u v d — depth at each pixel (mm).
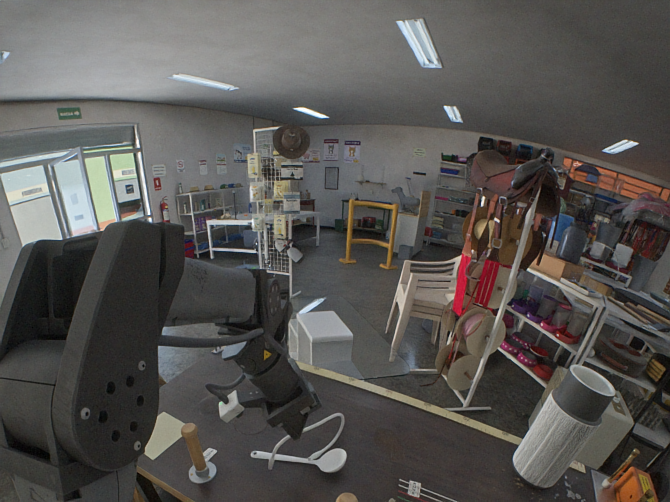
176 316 195
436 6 1161
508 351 2195
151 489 816
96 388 120
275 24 1579
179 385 794
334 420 690
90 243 128
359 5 1278
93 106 2702
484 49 1575
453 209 6074
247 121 5000
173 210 4816
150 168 3995
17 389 117
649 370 1346
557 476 509
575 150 3690
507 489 547
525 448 542
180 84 2790
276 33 1732
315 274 4321
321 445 637
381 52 2013
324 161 6699
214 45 1876
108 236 111
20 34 1041
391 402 736
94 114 2784
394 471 587
